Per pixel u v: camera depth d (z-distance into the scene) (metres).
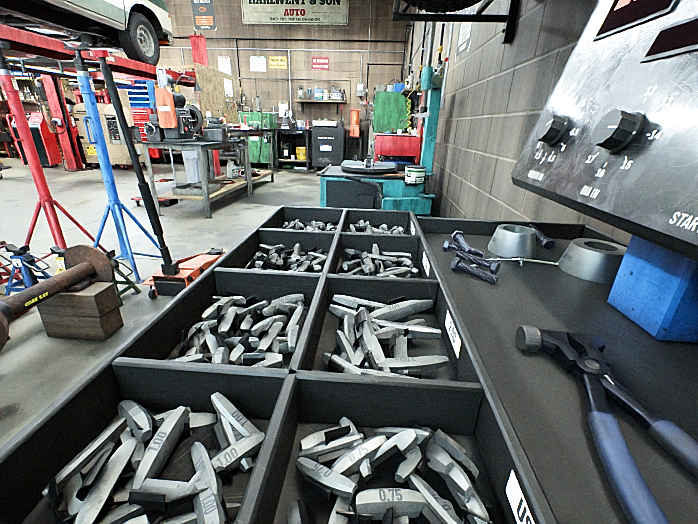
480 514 0.155
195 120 3.548
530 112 1.402
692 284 0.299
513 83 1.584
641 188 0.279
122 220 2.190
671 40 0.294
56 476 0.173
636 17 0.349
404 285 0.349
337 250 0.455
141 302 1.961
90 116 1.974
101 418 0.214
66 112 6.436
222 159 7.854
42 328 1.694
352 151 8.059
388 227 0.604
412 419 0.217
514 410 0.241
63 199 4.331
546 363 0.291
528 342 0.294
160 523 0.164
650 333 0.331
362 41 7.138
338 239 0.468
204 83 4.577
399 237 0.488
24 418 1.189
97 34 4.886
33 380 1.360
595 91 0.382
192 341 0.285
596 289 0.431
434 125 2.913
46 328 1.612
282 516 0.172
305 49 7.295
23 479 0.165
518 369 0.283
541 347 0.297
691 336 0.319
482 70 2.055
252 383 0.215
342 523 0.158
